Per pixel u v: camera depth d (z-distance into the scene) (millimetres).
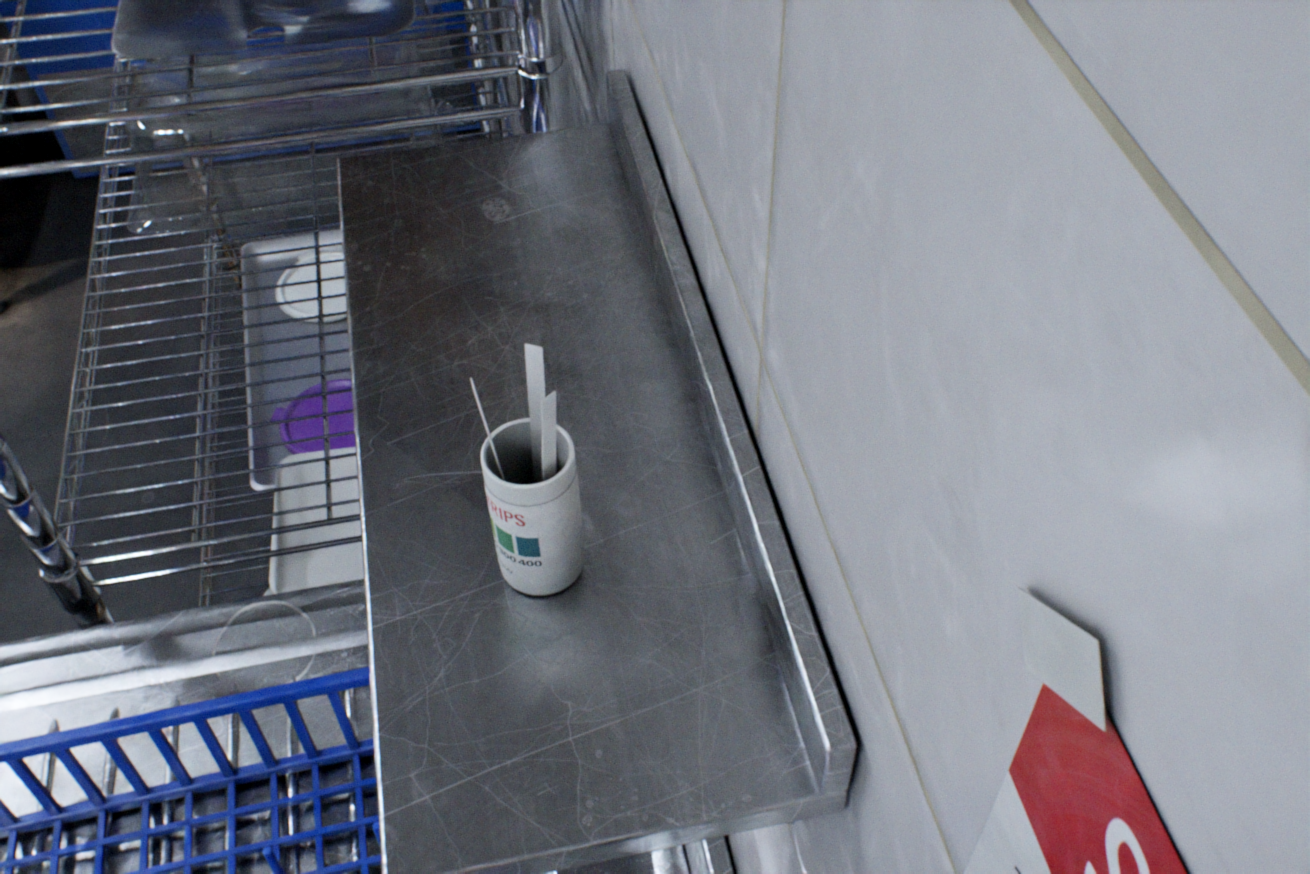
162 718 796
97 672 931
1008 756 266
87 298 1174
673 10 494
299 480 1307
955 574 280
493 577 463
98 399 2357
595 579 461
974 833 297
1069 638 219
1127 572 201
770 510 443
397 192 615
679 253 536
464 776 411
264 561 2105
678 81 507
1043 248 212
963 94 234
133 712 916
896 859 370
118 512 2179
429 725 423
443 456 502
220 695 924
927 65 249
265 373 1637
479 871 392
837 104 309
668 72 526
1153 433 186
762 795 405
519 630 447
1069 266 204
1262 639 168
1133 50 175
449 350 542
